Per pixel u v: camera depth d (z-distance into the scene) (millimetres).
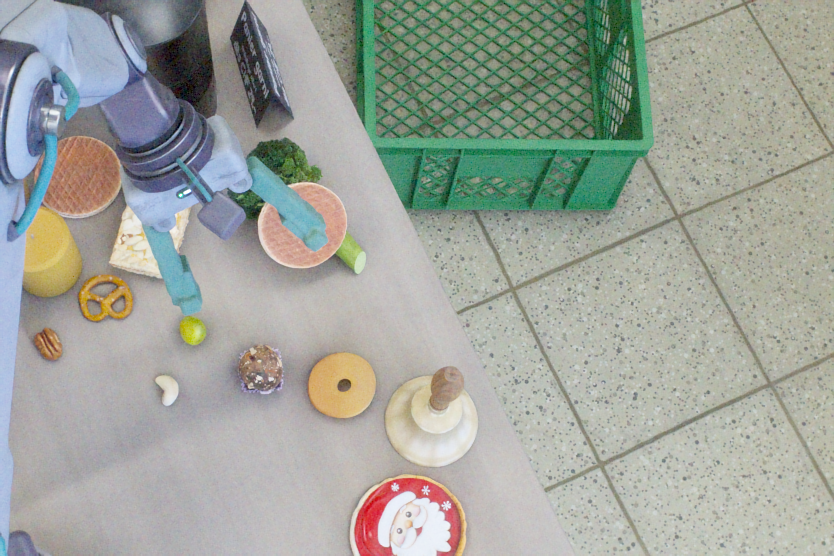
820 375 1987
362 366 1137
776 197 2079
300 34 1253
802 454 1944
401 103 2076
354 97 2079
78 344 1137
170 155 887
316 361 1149
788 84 2148
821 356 1997
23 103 598
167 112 878
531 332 1974
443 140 1802
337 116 1228
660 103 2118
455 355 1160
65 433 1111
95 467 1104
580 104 2106
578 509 1891
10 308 664
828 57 2170
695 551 1884
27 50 609
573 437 1925
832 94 2148
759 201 2074
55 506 1091
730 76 2144
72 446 1108
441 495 1107
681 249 2037
